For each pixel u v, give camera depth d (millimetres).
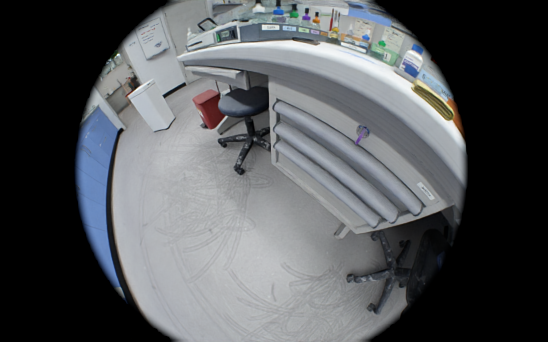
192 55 349
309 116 264
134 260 543
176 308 414
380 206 228
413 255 514
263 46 166
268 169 1004
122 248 567
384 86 92
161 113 1203
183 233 735
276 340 348
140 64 1183
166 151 1162
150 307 350
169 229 739
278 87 270
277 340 348
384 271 443
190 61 466
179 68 1920
